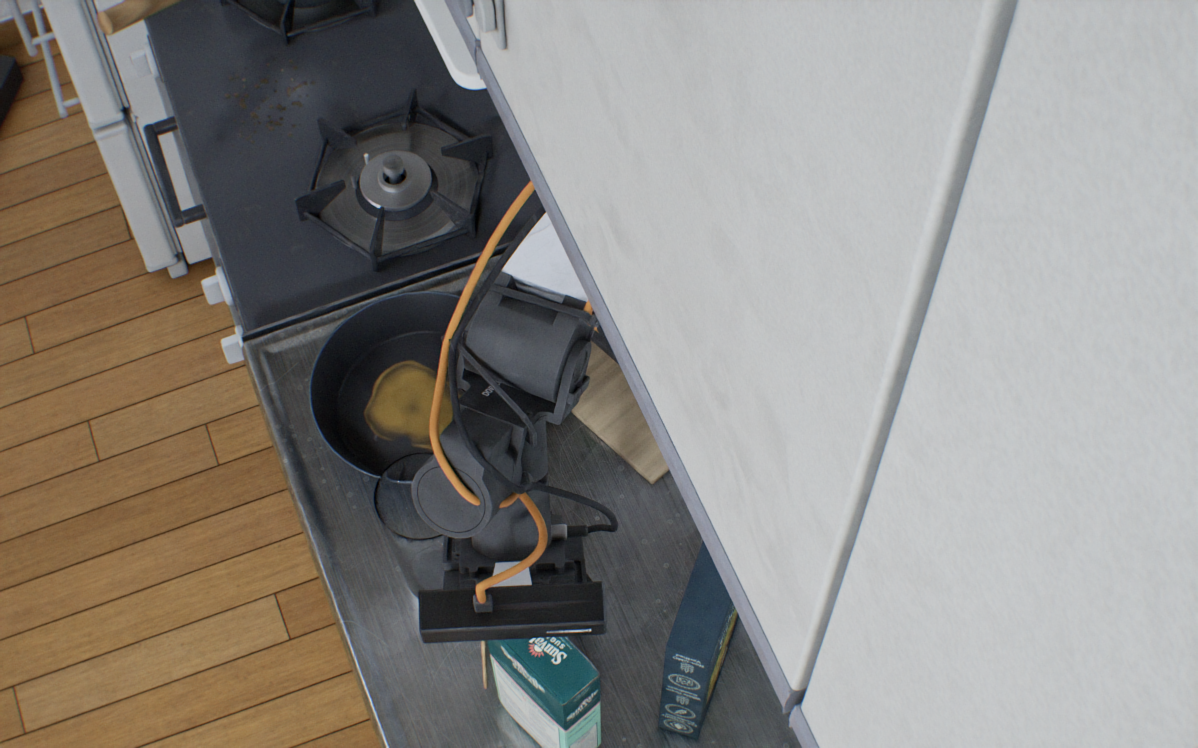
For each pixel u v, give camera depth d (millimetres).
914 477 433
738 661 1410
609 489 1491
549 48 664
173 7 1840
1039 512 363
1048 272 321
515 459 1097
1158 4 251
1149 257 282
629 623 1428
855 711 563
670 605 1435
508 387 1127
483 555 1167
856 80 380
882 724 537
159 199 2441
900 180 376
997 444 374
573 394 1100
